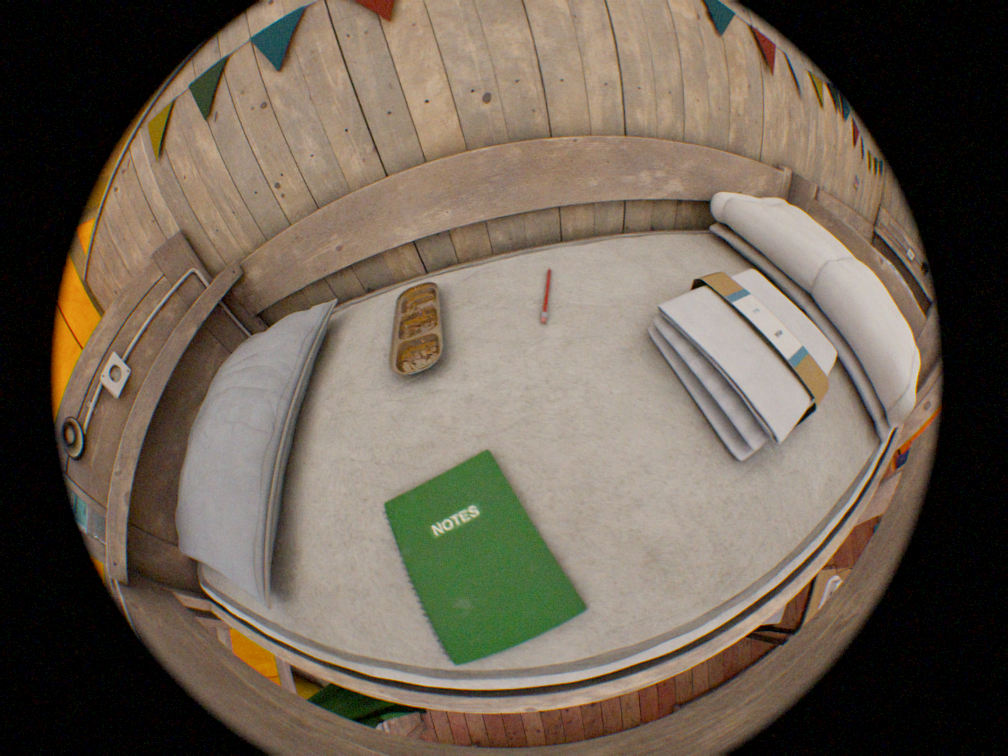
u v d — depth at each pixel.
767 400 0.199
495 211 0.540
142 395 0.179
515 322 0.443
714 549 0.183
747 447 0.222
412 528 0.259
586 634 0.169
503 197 0.514
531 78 0.318
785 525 0.160
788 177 0.356
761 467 0.214
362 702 0.151
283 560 0.251
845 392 0.197
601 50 0.242
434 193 0.485
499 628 0.181
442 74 0.295
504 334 0.432
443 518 0.262
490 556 0.229
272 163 0.340
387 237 0.545
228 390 0.323
